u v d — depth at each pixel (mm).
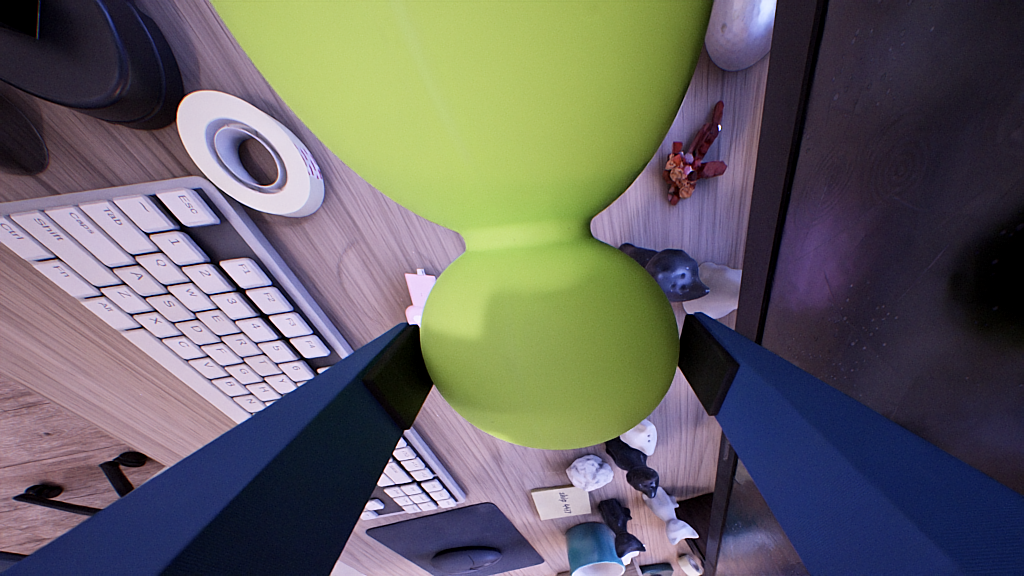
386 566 534
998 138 51
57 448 971
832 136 75
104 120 166
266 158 192
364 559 510
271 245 217
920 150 61
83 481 1067
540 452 398
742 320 127
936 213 61
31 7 131
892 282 73
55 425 921
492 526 492
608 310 57
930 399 73
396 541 484
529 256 56
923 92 58
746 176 231
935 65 55
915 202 64
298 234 218
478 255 59
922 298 68
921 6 54
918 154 61
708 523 468
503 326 56
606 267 58
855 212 75
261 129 173
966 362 65
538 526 515
